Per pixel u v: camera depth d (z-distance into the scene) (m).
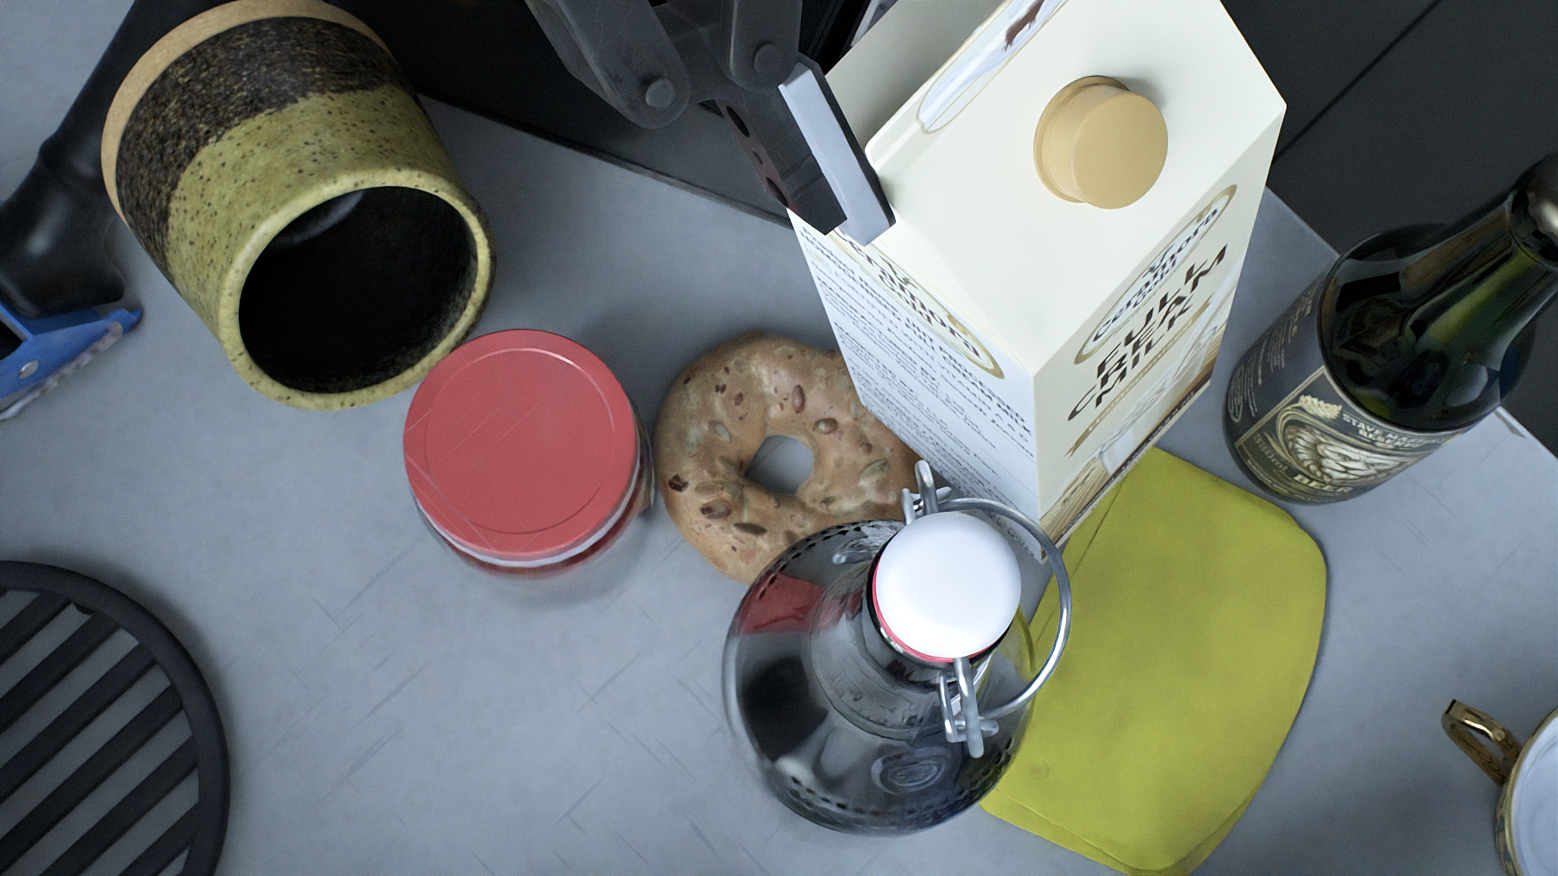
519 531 0.565
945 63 0.335
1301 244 0.694
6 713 0.631
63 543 0.659
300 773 0.644
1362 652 0.662
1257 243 0.693
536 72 0.653
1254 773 0.647
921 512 0.397
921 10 0.389
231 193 0.564
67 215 0.629
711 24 0.318
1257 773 0.647
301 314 0.641
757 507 0.646
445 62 0.670
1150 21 0.364
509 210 0.689
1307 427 0.594
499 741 0.648
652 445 0.672
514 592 0.630
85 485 0.664
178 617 0.655
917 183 0.354
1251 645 0.656
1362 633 0.664
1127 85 0.367
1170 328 0.461
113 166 0.608
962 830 0.646
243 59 0.587
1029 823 0.645
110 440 0.667
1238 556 0.662
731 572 0.645
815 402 0.649
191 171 0.575
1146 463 0.669
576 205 0.690
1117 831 0.641
